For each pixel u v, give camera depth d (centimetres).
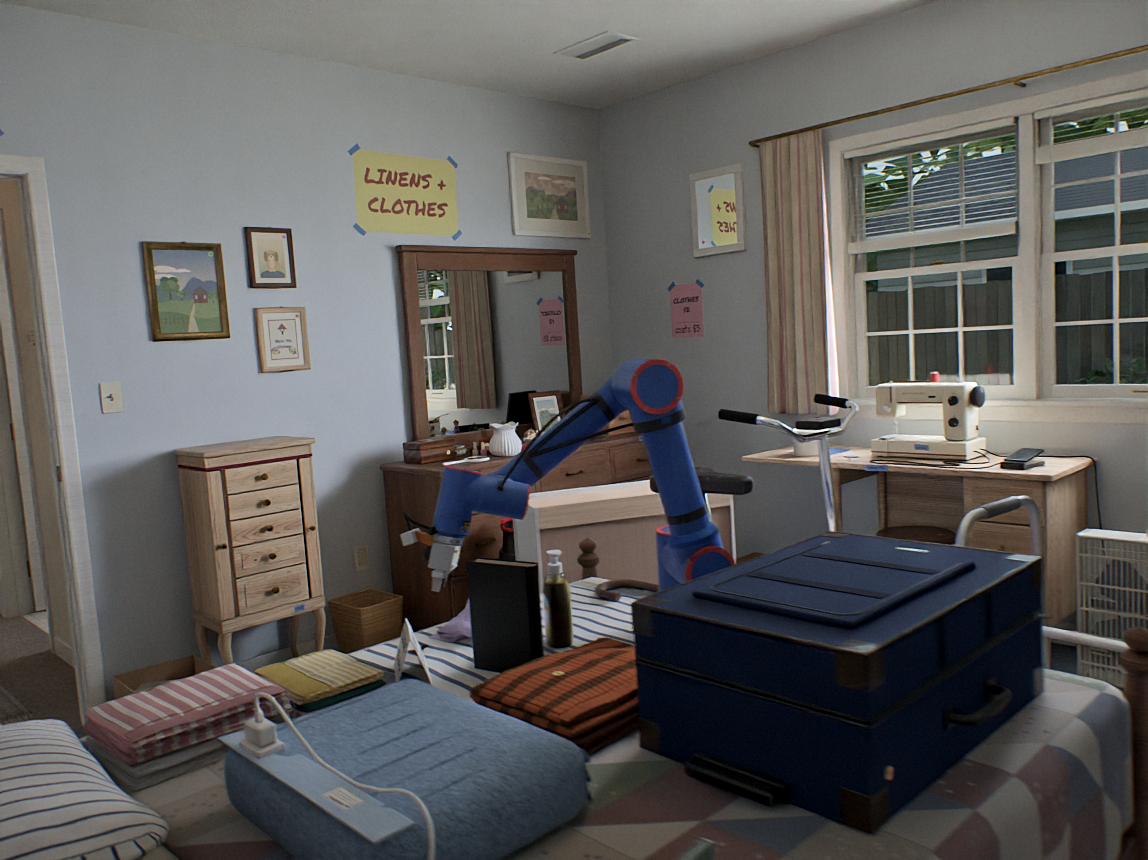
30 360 411.0
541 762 126.4
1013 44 352.8
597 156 513.7
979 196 367.7
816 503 439.2
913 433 399.9
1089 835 151.0
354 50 387.3
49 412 331.1
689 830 127.1
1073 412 351.0
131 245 345.3
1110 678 316.5
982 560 163.2
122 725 156.3
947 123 373.2
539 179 482.0
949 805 129.4
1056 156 345.6
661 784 140.7
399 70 418.9
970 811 128.0
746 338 457.7
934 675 134.5
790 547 181.8
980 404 355.2
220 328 368.5
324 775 124.9
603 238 518.7
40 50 322.7
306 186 393.4
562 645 204.9
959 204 374.2
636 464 464.9
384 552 425.1
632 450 462.5
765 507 460.9
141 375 349.0
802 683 128.2
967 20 364.1
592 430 208.4
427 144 435.4
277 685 182.0
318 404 400.1
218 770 155.3
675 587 158.0
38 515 429.1
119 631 346.0
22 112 319.4
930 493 392.6
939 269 388.3
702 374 480.3
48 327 325.7
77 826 120.2
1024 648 158.3
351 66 406.7
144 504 351.0
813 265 416.4
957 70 369.1
